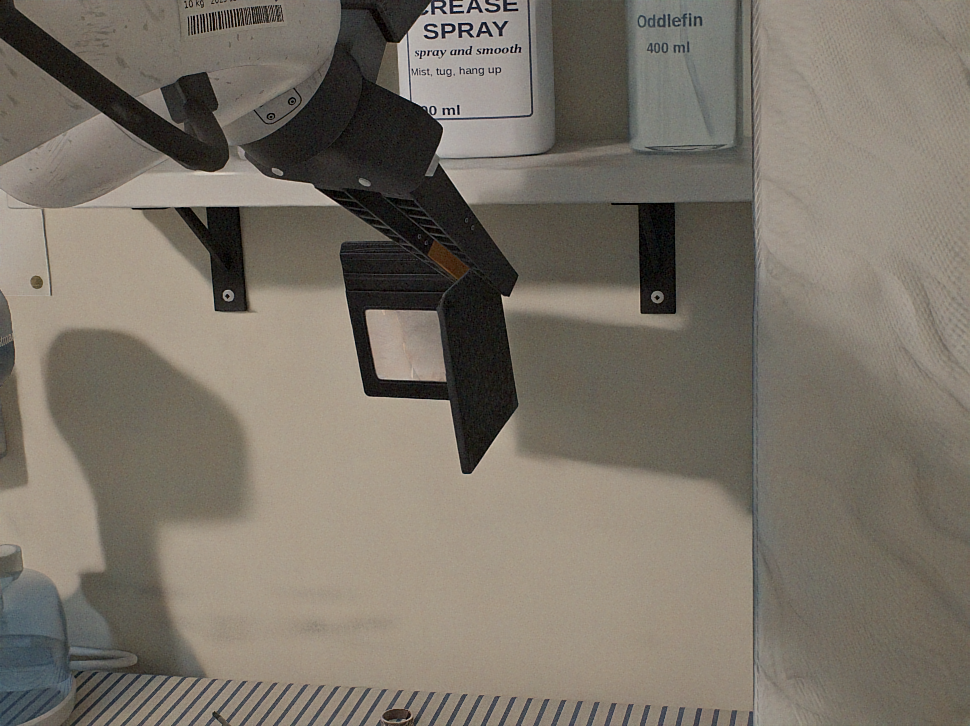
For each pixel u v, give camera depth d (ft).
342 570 3.594
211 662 3.726
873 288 1.503
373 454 3.510
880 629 1.567
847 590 1.562
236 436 3.573
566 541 3.459
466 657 3.578
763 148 1.496
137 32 1.505
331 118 2.260
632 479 3.392
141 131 1.256
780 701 1.589
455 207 2.514
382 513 3.539
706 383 3.307
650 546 3.419
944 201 1.479
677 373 3.315
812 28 1.464
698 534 3.389
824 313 1.515
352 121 2.297
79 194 1.900
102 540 3.713
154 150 1.859
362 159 2.290
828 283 1.509
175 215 3.479
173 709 3.486
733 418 3.312
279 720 3.413
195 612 3.704
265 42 1.644
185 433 3.599
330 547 3.587
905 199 1.483
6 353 3.223
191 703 3.511
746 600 3.400
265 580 3.644
